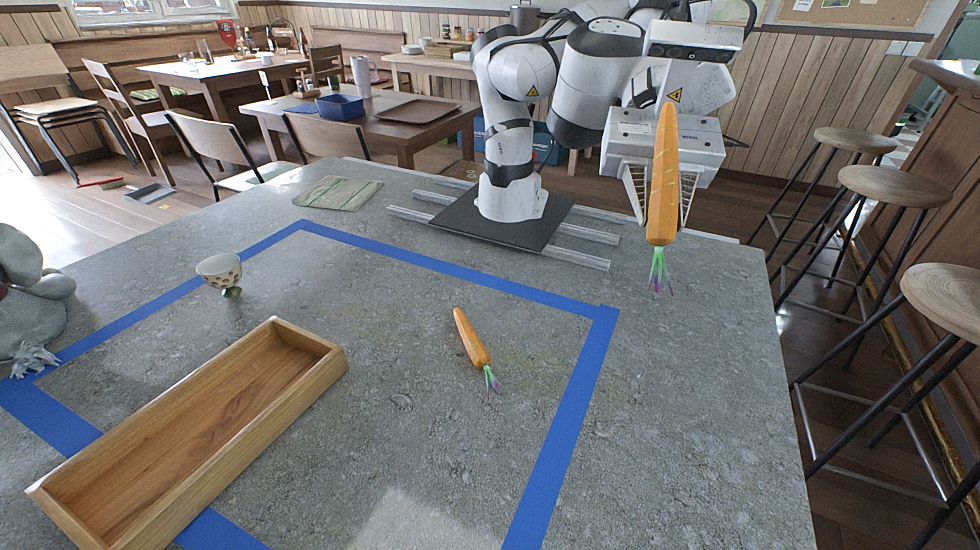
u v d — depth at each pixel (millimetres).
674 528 436
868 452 1389
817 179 1952
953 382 1417
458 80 4048
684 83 419
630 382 599
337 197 1085
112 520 420
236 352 575
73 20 3107
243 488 460
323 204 1049
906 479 1312
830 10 2596
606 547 420
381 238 923
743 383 602
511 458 498
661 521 442
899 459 1369
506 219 941
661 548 420
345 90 2594
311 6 4339
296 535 422
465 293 764
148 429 491
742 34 374
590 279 811
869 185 1400
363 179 1192
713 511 452
